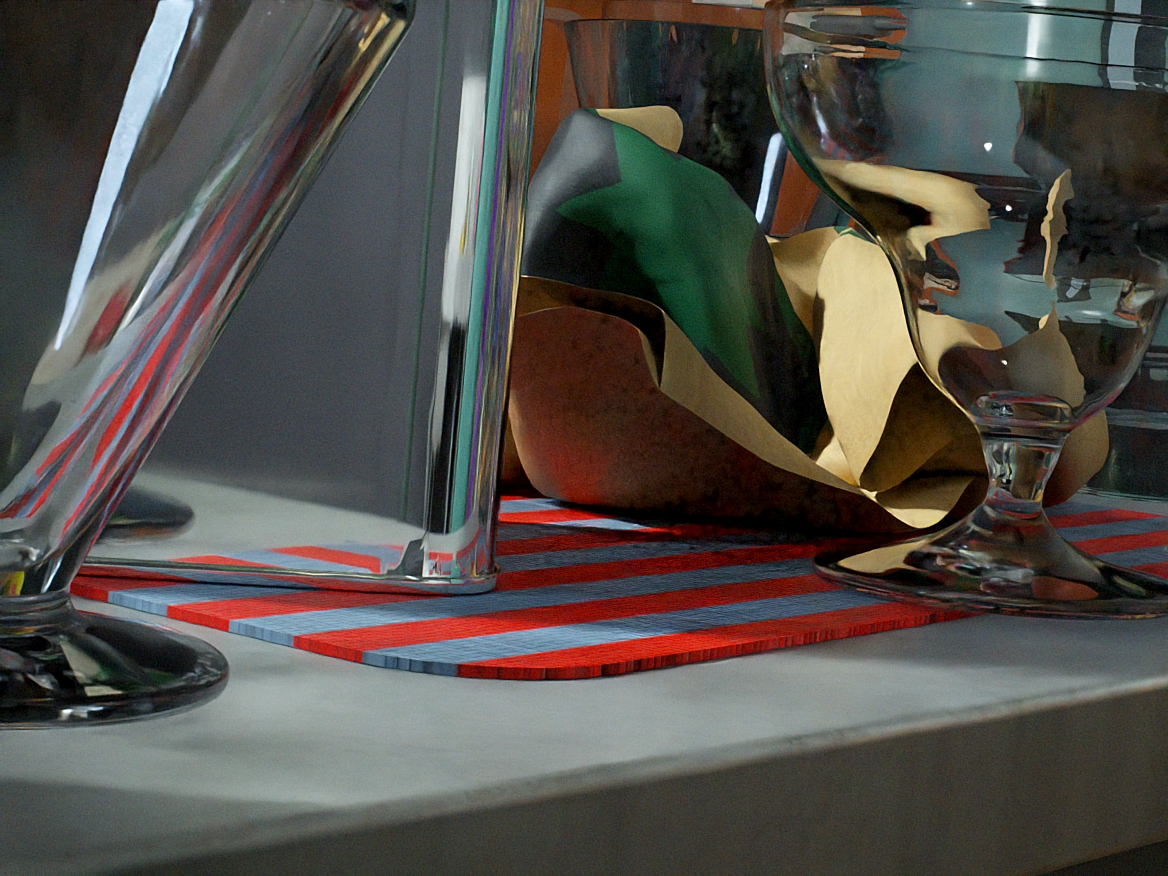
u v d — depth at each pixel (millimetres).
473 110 434
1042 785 408
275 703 348
